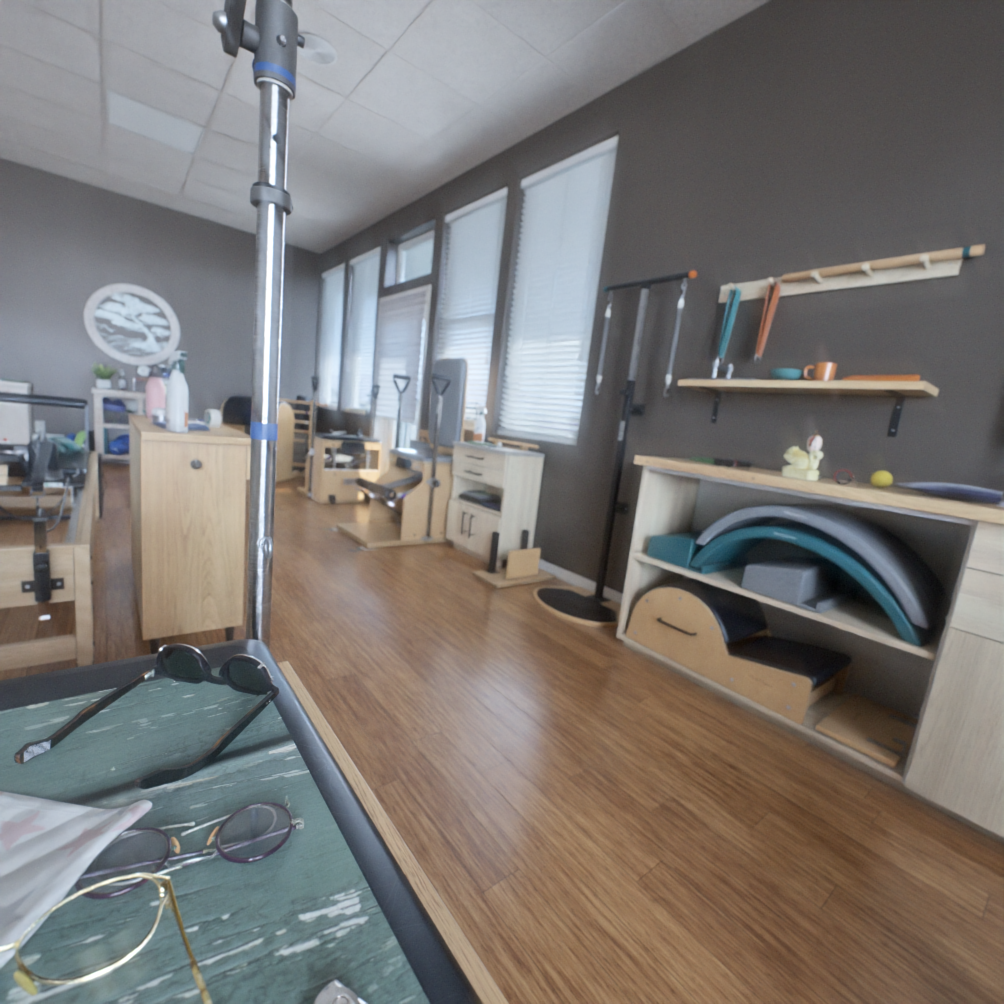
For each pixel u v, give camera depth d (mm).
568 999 838
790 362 2083
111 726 439
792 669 1686
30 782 370
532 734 1543
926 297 1736
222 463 1709
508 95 2940
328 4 2416
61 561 1426
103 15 2658
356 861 337
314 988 261
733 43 2245
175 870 316
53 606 2023
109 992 249
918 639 1425
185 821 352
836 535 1574
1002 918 1086
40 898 276
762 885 1100
